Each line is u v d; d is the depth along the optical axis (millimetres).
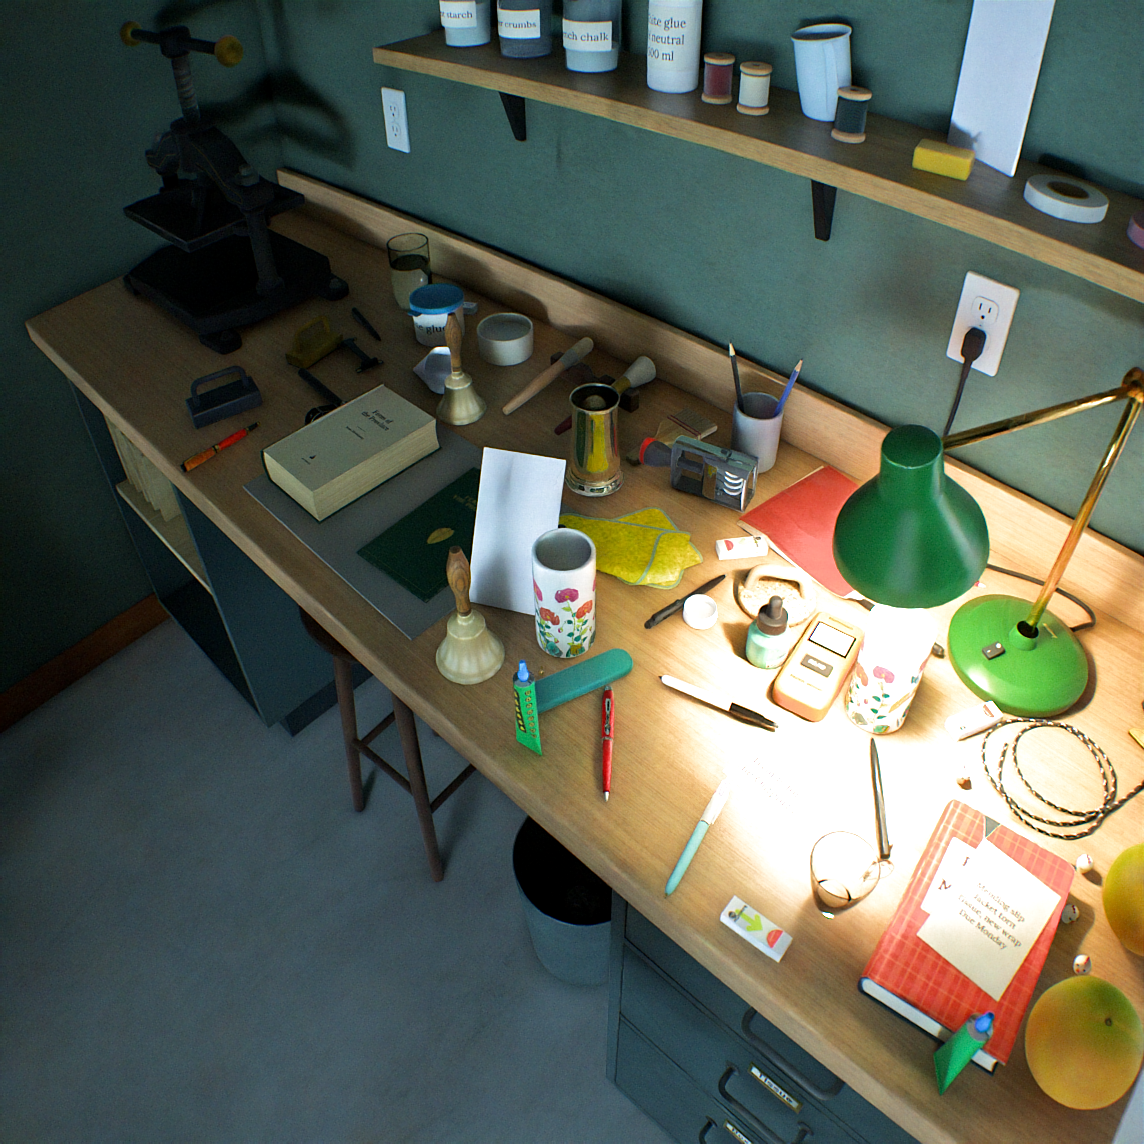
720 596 1081
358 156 1760
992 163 856
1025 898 755
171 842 1833
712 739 931
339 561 1125
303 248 1702
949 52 882
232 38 1259
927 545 709
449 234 1641
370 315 1603
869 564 737
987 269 984
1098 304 908
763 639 977
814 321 1201
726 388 1338
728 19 1047
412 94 1544
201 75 1724
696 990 944
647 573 1080
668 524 1173
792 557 1123
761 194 1155
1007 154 833
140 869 1783
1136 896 703
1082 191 781
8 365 1685
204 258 1692
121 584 2152
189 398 1368
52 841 1821
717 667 1001
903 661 853
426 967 1653
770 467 1254
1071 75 805
